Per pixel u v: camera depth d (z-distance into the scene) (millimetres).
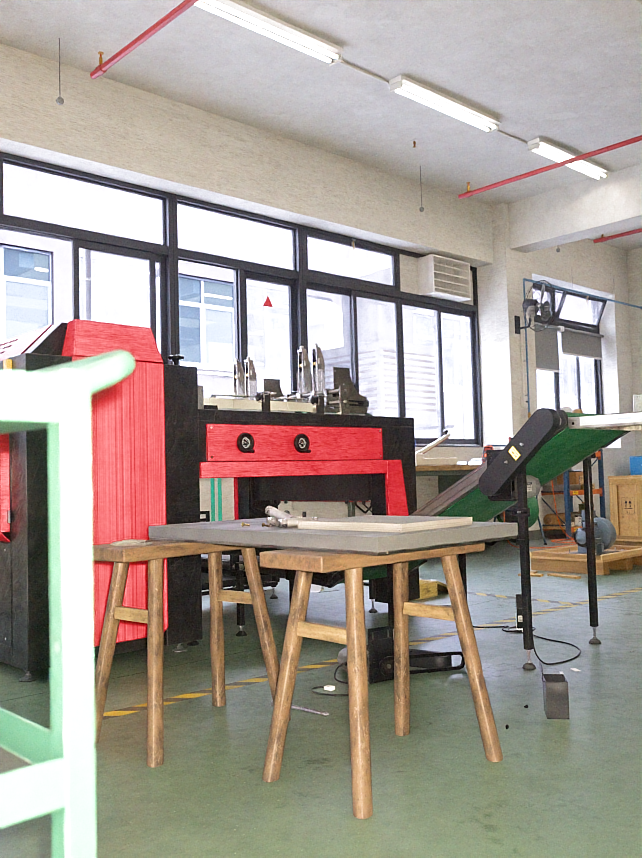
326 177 7532
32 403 751
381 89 6365
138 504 3524
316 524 2228
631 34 5051
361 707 1923
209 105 6557
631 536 7584
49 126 5743
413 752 2299
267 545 2183
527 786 2030
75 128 5875
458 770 2151
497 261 9172
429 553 2169
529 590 3243
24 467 3237
